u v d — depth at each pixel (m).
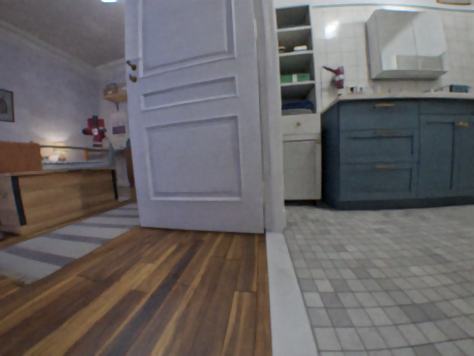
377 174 0.961
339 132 0.971
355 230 0.751
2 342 0.239
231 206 0.801
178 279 0.491
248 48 0.696
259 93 0.788
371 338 0.268
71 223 1.022
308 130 1.127
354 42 1.262
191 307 0.385
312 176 1.162
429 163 0.895
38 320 0.307
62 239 0.761
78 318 0.333
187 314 0.364
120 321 0.337
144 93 0.826
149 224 0.922
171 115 0.812
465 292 0.306
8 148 0.926
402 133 0.900
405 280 0.400
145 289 0.447
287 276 0.482
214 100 0.756
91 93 3.165
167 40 0.772
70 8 1.647
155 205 0.897
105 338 0.292
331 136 1.085
